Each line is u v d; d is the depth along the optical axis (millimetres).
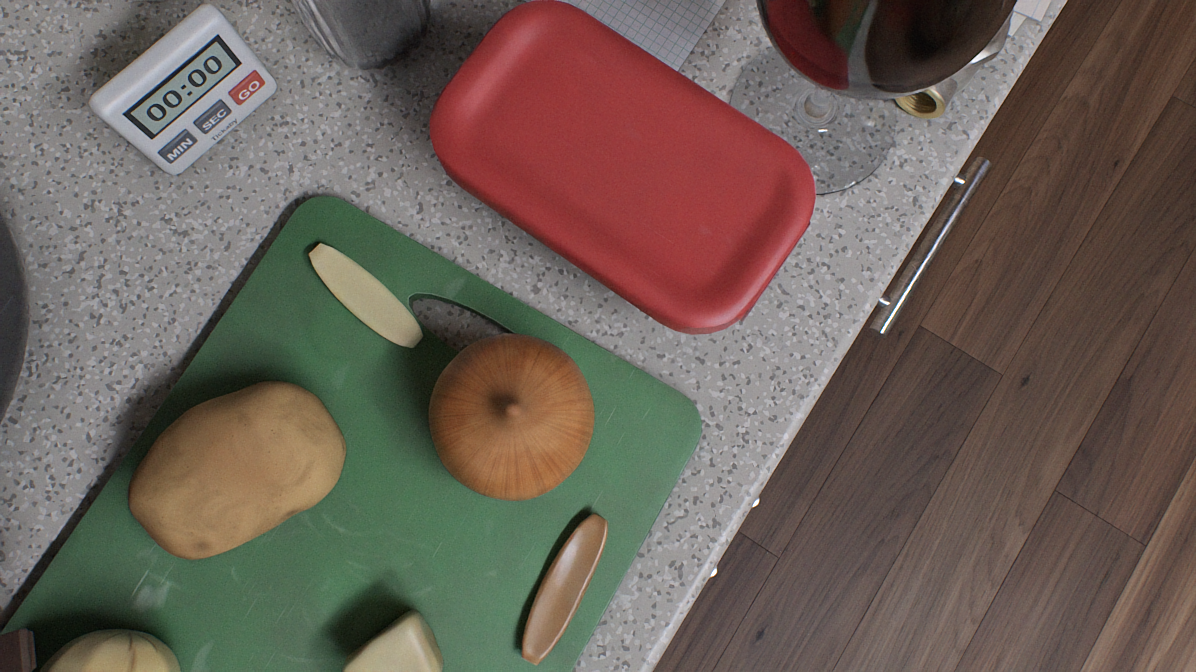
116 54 532
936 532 1367
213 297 505
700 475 483
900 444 1392
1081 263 1442
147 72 456
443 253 508
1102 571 1355
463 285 493
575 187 447
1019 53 525
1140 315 1425
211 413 437
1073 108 1491
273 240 510
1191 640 1336
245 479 425
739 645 1340
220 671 457
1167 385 1405
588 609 460
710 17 532
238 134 522
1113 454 1386
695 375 493
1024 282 1438
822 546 1365
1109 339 1419
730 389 491
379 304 490
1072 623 1341
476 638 458
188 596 464
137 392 495
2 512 484
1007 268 1442
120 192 517
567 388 431
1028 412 1399
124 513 472
